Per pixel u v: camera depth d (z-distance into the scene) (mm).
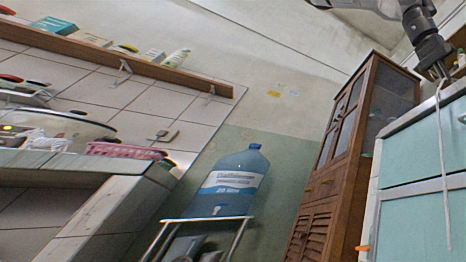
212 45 1416
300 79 1812
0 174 580
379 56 1136
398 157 430
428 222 298
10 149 540
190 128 1148
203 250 998
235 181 992
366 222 565
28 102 814
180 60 1168
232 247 883
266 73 1610
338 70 2192
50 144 638
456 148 306
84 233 572
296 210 1357
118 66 1027
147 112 1055
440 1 2364
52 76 896
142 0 1243
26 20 910
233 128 1299
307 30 2127
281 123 1529
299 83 1787
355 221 635
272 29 1824
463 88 331
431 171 330
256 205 1218
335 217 609
